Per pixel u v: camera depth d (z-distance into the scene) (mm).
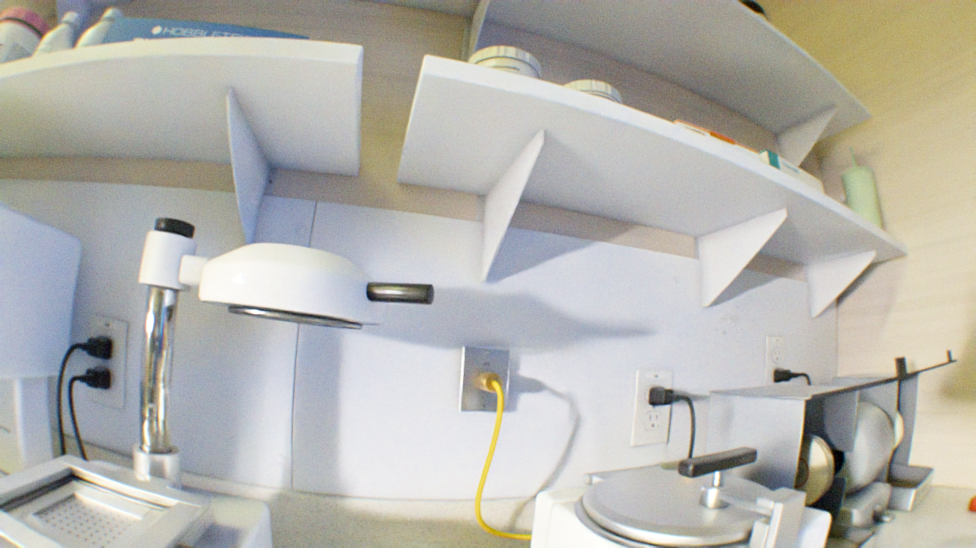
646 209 543
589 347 548
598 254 574
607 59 659
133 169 417
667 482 350
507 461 493
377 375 469
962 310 418
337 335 463
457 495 469
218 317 425
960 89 372
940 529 240
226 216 444
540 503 372
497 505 470
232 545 222
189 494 230
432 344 492
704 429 586
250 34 323
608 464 530
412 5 563
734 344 628
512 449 498
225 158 441
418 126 375
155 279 273
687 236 640
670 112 680
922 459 443
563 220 576
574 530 301
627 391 555
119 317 382
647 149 379
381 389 467
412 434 468
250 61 263
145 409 261
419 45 560
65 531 118
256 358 432
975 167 373
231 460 401
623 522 267
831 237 540
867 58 627
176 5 457
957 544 180
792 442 348
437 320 498
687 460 276
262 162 435
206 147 407
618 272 579
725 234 580
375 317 322
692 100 707
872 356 647
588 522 296
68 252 310
